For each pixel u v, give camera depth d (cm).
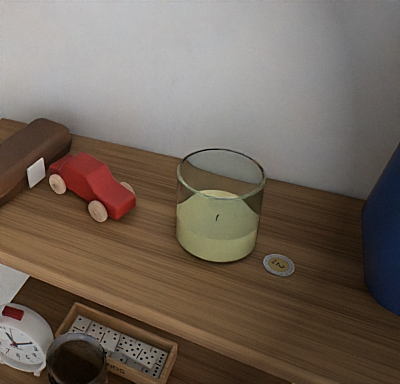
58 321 84.9
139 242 51.8
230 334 42.1
